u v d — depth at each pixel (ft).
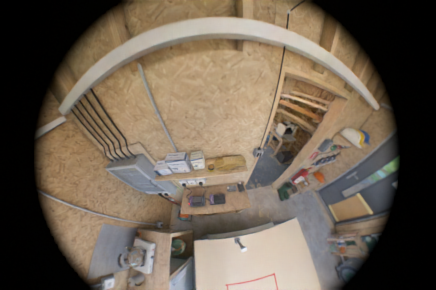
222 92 1.184
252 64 0.863
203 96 1.207
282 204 4.863
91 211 0.971
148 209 3.239
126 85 0.806
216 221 4.690
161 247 1.908
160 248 1.879
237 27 0.443
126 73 0.700
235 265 1.626
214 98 1.249
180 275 1.752
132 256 1.154
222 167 1.994
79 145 0.938
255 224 4.300
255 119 1.584
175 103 1.225
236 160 2.017
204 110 1.388
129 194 2.451
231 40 0.764
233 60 0.831
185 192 3.515
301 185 4.138
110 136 1.363
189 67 0.861
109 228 1.279
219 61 0.838
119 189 2.074
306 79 0.935
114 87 0.750
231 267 1.593
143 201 3.081
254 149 2.189
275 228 2.262
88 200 0.996
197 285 1.199
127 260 1.001
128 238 1.725
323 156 3.011
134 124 1.332
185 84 1.032
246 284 1.154
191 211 2.929
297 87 5.044
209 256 1.881
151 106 1.173
